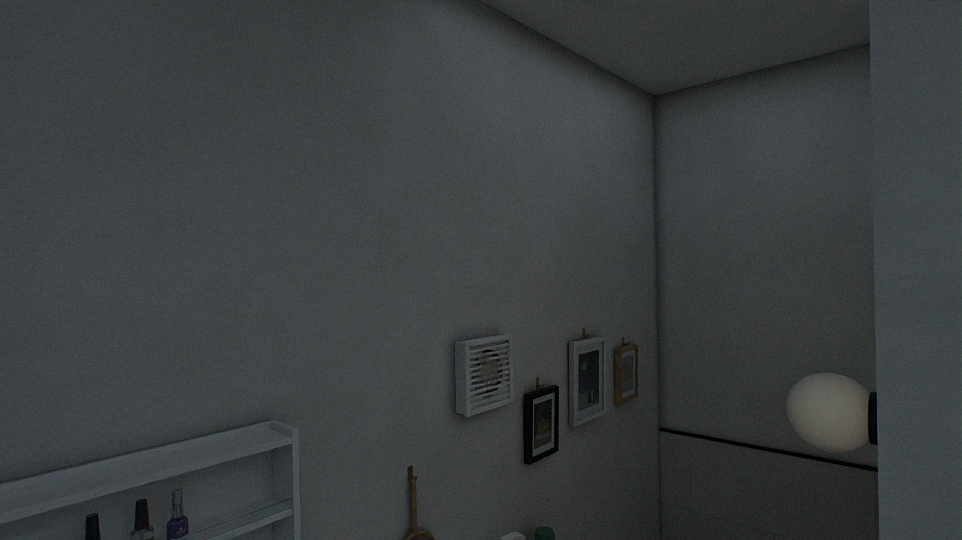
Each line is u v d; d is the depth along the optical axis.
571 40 1.675
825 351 1.839
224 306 0.907
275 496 0.945
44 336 0.727
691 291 2.139
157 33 0.836
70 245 0.750
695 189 2.122
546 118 1.637
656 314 2.221
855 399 0.955
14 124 0.707
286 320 0.991
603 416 1.876
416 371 1.228
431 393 1.262
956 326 0.644
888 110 0.684
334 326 1.067
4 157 0.699
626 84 2.045
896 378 0.682
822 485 1.844
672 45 1.729
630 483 2.024
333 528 1.059
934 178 0.655
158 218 0.834
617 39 1.675
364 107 1.130
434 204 1.278
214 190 0.897
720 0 1.442
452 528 1.308
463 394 1.304
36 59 0.725
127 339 0.800
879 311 0.693
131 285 0.805
